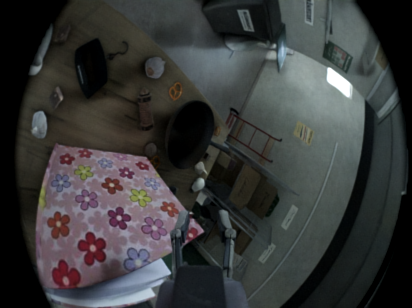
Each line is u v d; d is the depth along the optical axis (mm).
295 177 1995
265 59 2520
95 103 201
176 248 94
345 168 1424
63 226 68
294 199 1953
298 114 2061
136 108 309
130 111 297
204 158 700
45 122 71
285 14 757
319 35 639
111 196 184
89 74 153
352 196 1253
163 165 498
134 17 543
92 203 140
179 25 890
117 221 156
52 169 91
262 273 1993
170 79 351
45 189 59
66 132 150
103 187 184
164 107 386
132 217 184
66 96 119
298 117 2058
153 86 319
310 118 1920
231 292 53
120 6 378
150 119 328
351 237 1036
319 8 341
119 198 196
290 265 1750
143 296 202
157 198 271
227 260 85
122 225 157
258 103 2521
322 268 1352
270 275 1885
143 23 639
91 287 67
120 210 177
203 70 1449
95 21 87
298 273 1619
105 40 142
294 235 1839
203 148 622
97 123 227
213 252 2581
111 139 281
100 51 140
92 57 131
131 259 124
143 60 254
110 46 162
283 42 995
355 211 1150
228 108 2309
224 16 893
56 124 114
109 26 127
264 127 2406
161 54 284
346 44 371
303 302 1339
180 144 521
